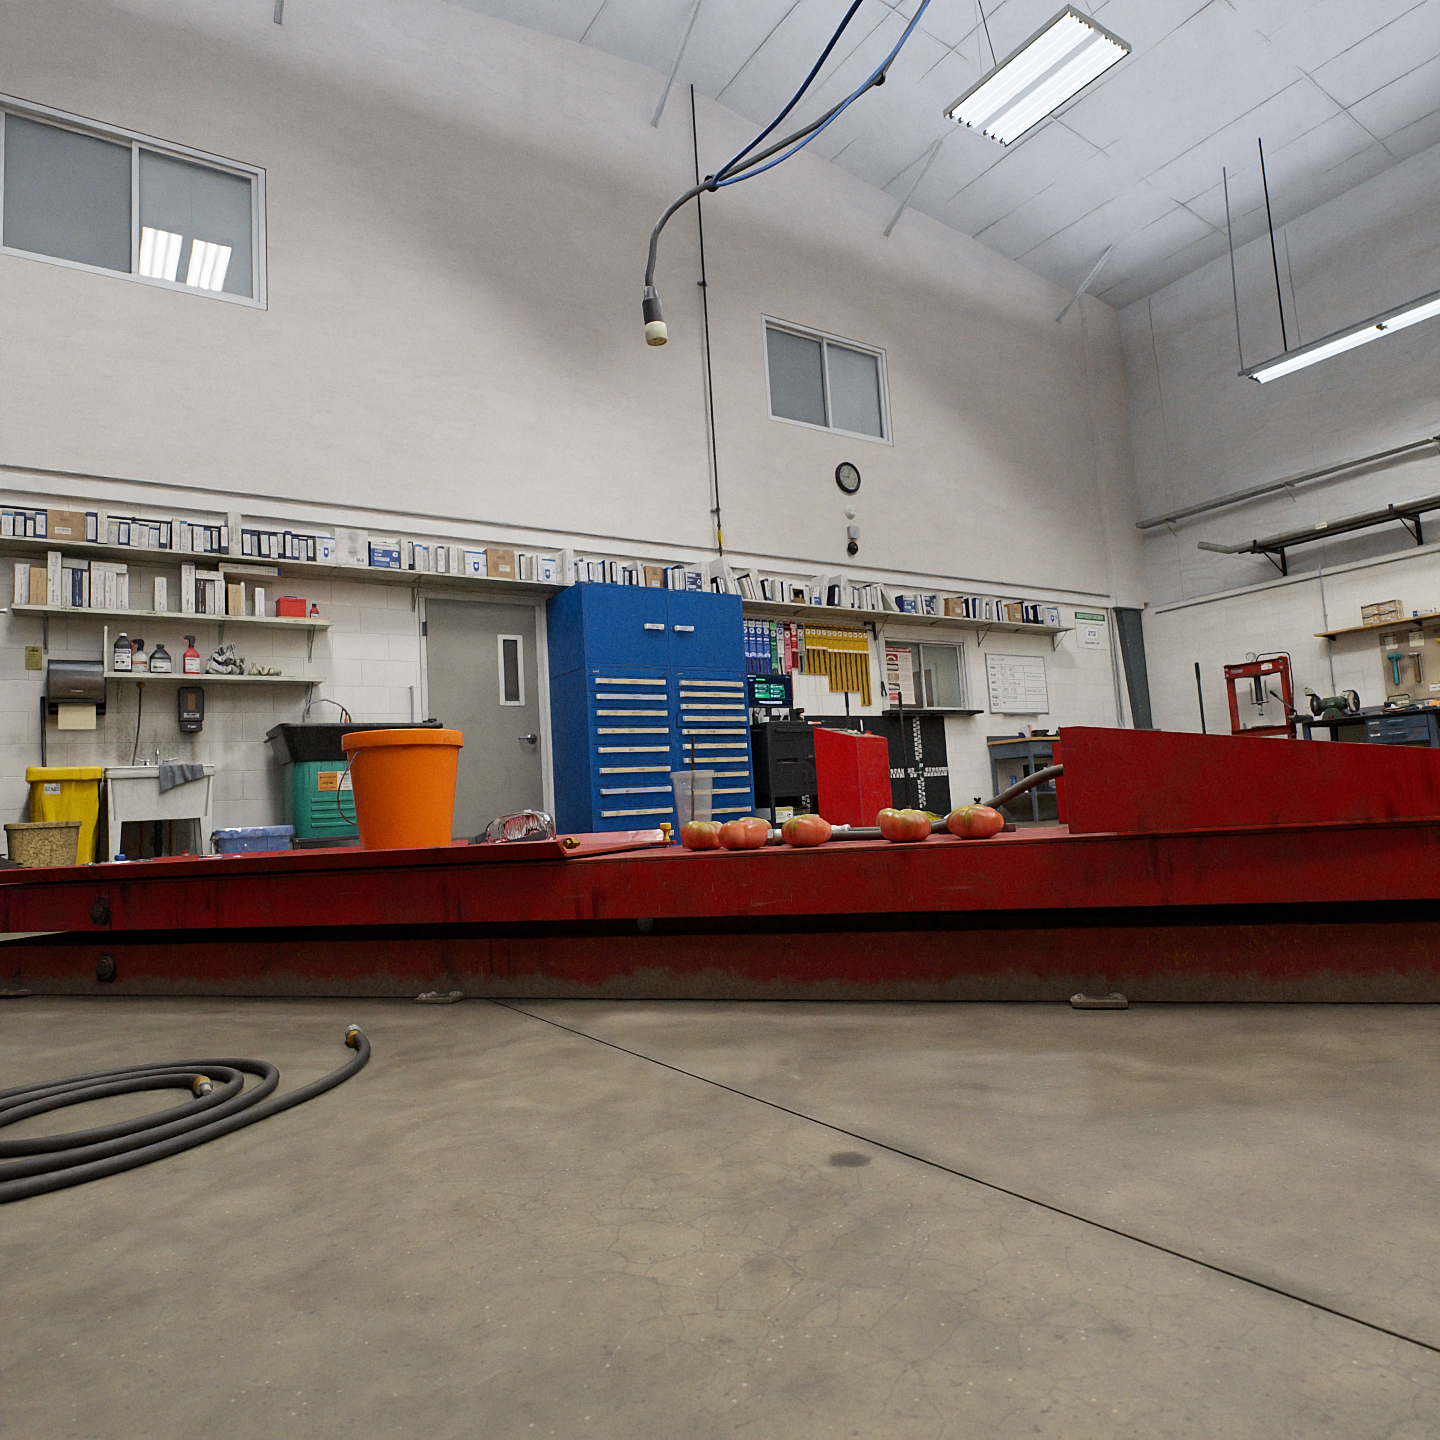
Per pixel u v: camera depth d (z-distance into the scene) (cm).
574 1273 71.3
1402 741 960.2
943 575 1080.5
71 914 220.4
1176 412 1254.1
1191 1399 52.3
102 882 217.9
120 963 218.4
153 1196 92.1
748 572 907.4
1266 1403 51.5
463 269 803.9
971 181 1084.7
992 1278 66.8
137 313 665.0
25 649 609.7
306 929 218.7
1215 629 1194.5
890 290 1090.4
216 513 680.1
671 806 774.4
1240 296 1183.5
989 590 1120.7
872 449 1045.3
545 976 182.5
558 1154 97.0
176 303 679.4
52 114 650.4
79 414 639.0
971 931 157.5
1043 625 1128.6
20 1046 167.5
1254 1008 140.2
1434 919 138.6
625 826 749.5
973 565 1114.6
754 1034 143.4
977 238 1184.6
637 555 862.2
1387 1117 92.8
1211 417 1213.2
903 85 951.7
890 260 1096.2
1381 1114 93.8
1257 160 1041.5
